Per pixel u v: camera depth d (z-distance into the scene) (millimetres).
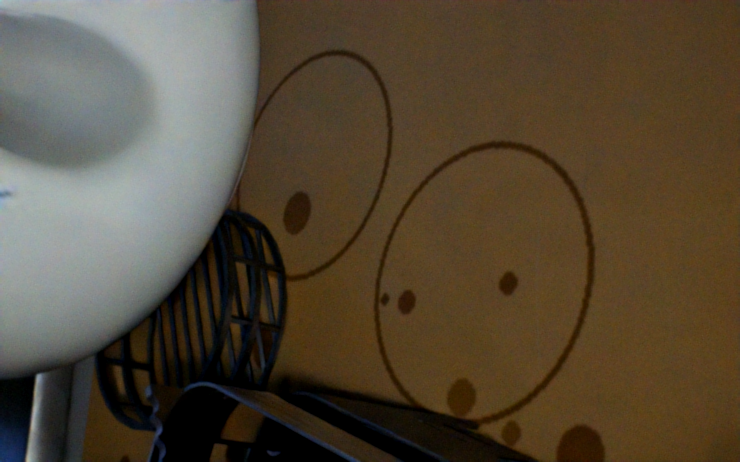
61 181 142
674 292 278
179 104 150
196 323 426
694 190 280
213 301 423
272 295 397
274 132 417
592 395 289
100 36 140
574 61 318
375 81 381
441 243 341
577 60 317
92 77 134
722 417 261
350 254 371
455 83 352
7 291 148
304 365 376
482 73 344
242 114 161
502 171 329
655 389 276
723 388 263
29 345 159
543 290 308
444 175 346
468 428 308
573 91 316
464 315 328
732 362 262
